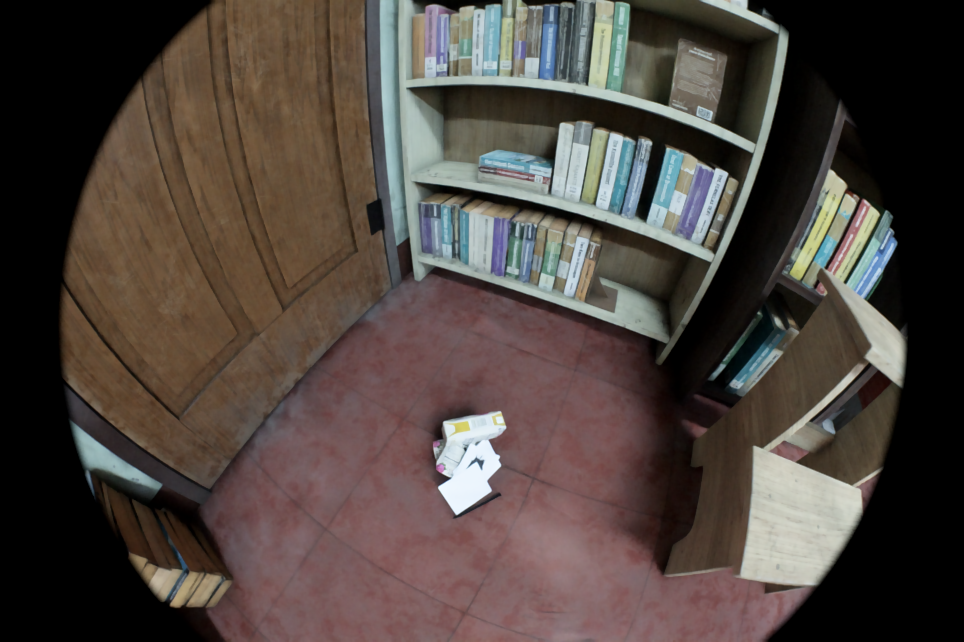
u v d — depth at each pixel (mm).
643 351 778
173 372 323
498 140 713
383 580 372
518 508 490
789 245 305
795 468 260
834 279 215
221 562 306
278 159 407
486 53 440
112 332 200
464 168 748
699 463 492
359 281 766
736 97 353
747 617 228
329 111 458
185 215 285
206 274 360
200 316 364
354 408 628
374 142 604
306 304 613
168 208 247
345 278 711
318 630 272
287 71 317
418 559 410
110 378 196
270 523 406
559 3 385
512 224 712
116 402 206
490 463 525
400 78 525
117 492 172
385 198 732
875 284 212
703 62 303
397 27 456
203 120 234
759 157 321
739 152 385
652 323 716
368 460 543
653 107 379
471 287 948
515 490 517
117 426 204
